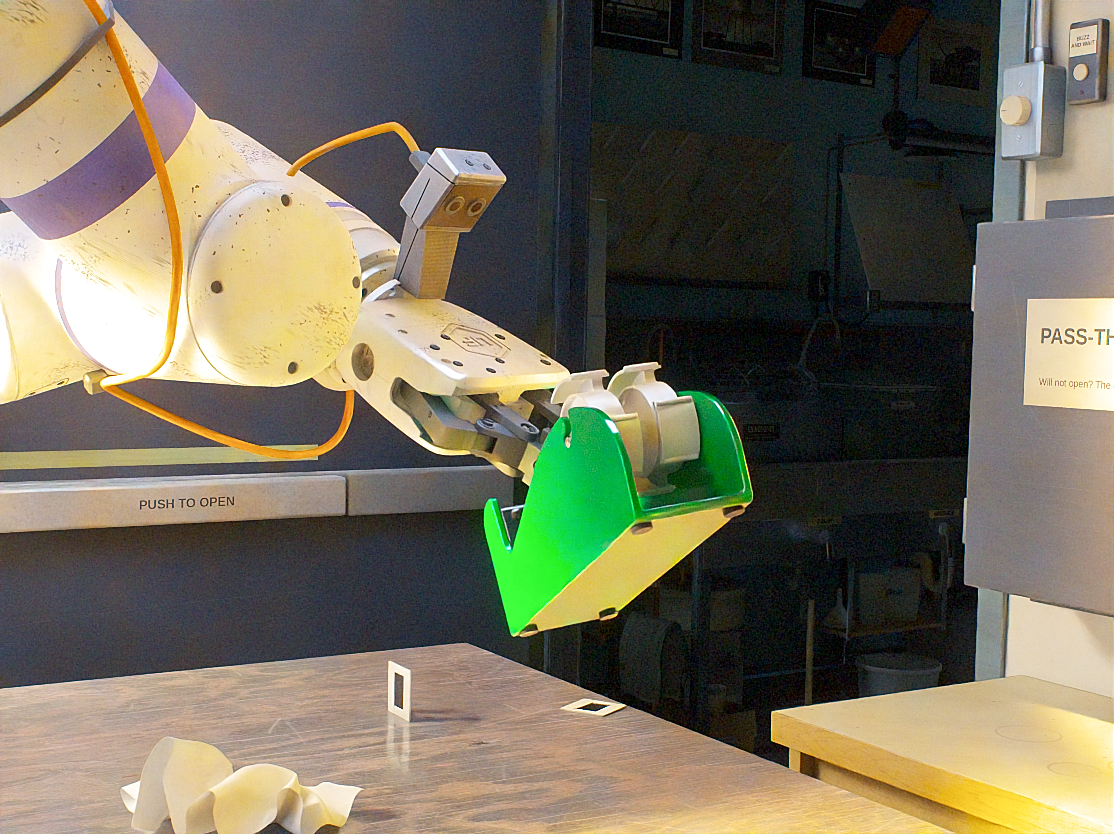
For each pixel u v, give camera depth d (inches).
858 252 217.02
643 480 29.25
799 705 213.68
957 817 58.30
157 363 30.10
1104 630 68.49
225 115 95.04
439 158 33.40
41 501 87.98
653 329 191.23
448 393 32.19
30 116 26.63
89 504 89.41
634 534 26.31
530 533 30.15
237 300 28.84
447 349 33.17
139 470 93.69
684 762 55.82
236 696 64.21
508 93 105.28
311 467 99.53
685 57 199.47
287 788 47.03
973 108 226.82
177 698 63.68
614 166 193.86
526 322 107.20
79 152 27.18
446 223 34.27
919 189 219.48
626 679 176.93
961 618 201.65
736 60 203.66
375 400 33.58
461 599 105.93
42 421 90.50
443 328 34.15
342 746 57.00
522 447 32.34
